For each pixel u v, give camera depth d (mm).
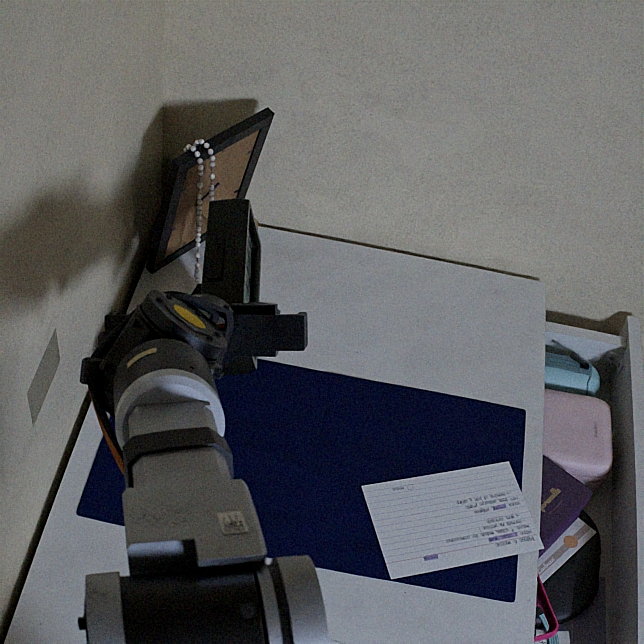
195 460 461
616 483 1076
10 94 623
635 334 1148
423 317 1093
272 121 1064
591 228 1099
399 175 1090
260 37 989
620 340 1151
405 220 1135
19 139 659
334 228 1160
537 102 993
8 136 637
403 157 1072
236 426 968
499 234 1128
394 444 975
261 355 750
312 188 1123
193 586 381
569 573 986
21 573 850
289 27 976
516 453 984
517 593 880
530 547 911
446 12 936
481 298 1122
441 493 942
